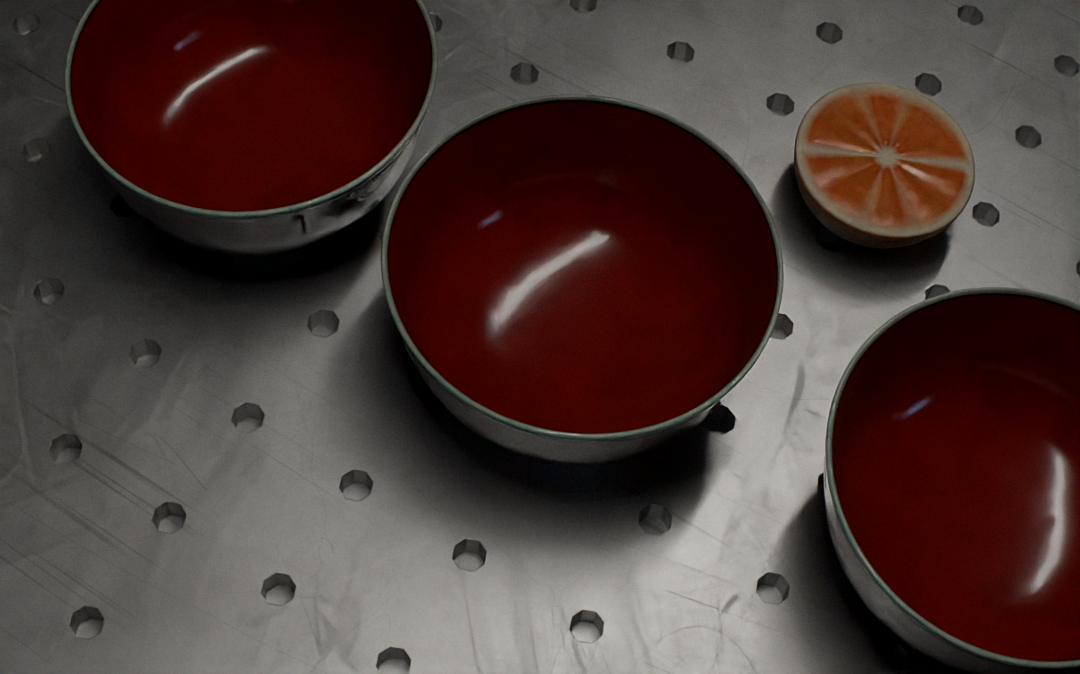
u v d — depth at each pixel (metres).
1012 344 0.610
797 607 0.601
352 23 0.683
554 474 0.623
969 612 0.588
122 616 0.585
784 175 0.698
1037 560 0.601
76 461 0.615
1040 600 0.591
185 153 0.671
